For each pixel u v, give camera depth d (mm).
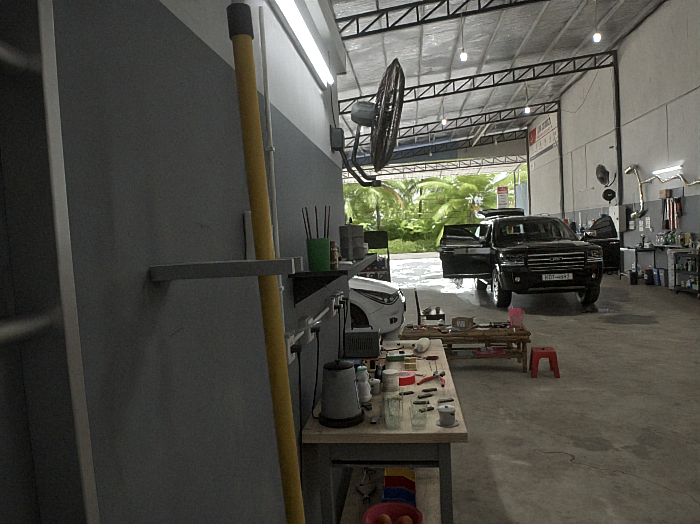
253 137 799
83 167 655
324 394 1812
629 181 12836
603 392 4334
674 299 9040
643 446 3233
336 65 3177
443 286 13539
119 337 719
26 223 507
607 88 13872
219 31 1177
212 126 1110
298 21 1853
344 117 16783
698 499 2561
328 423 1781
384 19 9603
